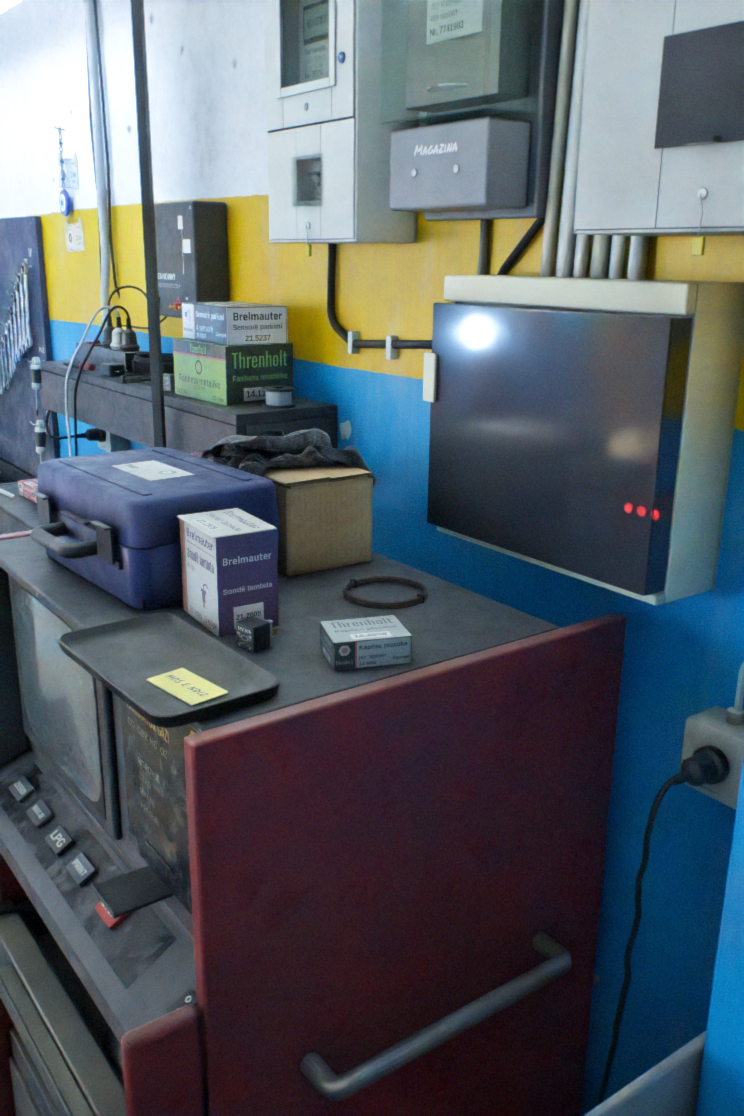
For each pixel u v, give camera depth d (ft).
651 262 3.559
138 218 6.982
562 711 3.569
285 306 5.312
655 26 2.917
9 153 8.963
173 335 6.834
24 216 8.913
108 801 3.869
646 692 3.908
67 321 8.464
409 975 3.427
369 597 3.850
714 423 3.323
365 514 4.219
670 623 3.756
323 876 3.069
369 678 3.110
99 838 4.122
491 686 3.311
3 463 10.516
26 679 4.512
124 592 3.709
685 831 3.863
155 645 3.327
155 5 6.264
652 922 4.085
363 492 4.184
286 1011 3.118
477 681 3.265
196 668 3.145
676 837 3.905
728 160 2.798
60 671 4.037
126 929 3.664
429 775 3.239
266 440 4.192
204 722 2.806
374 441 5.117
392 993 3.397
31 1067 4.983
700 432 3.290
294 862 2.983
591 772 3.764
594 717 3.690
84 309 8.100
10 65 8.568
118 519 3.625
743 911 2.809
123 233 7.230
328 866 3.071
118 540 3.643
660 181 2.990
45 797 4.490
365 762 3.055
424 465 4.814
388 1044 3.451
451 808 3.343
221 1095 3.041
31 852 4.235
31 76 8.208
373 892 3.219
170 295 6.243
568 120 3.757
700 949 3.900
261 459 4.178
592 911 4.001
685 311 3.097
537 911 3.778
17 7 8.209
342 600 3.813
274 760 2.842
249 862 2.880
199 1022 2.926
